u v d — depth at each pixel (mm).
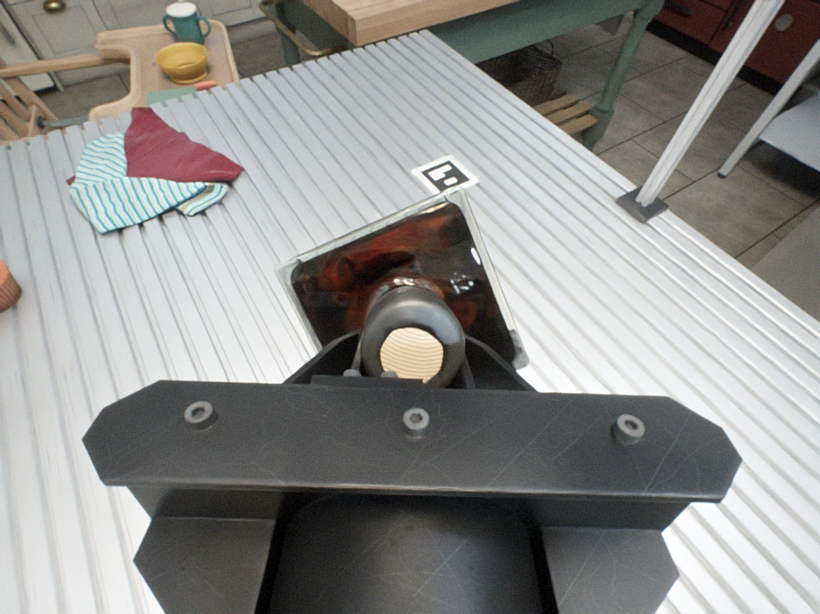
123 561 420
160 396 79
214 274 618
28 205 683
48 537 432
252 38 2801
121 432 73
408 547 75
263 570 86
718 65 529
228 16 2598
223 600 82
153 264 628
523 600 77
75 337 568
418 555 74
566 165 774
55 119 1323
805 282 1239
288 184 726
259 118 828
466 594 71
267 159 761
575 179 753
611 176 760
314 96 896
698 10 2626
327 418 77
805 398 535
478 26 1290
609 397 83
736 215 1999
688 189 2091
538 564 95
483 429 76
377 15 1038
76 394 512
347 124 825
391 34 1094
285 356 548
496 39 1363
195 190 675
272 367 539
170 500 89
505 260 646
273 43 2773
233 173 723
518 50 2136
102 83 2465
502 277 643
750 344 580
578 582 87
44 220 673
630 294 617
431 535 77
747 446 499
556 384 536
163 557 88
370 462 70
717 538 451
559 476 70
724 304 619
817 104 2112
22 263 619
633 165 2182
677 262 654
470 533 79
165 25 1192
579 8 1470
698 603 423
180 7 1150
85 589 407
